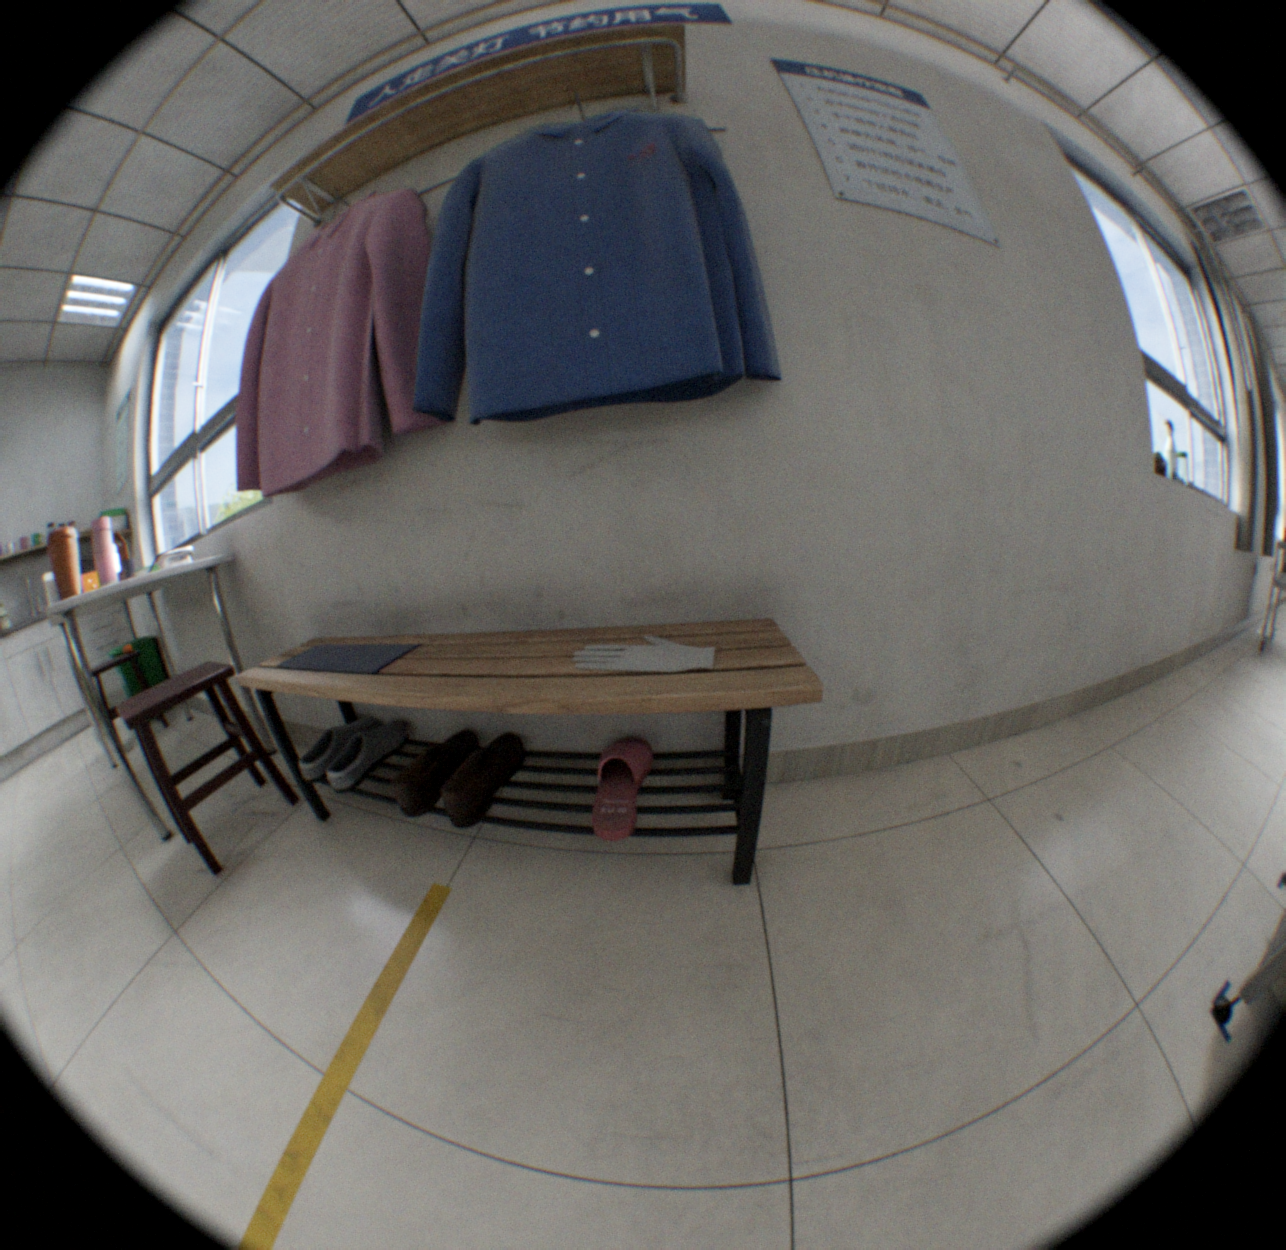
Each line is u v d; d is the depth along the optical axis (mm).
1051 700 688
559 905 539
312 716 933
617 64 251
